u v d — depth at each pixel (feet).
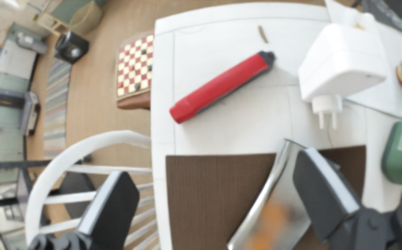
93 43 4.367
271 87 0.600
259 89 0.612
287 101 0.580
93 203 0.169
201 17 0.699
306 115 0.556
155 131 0.718
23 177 1.731
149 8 3.825
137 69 2.210
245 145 0.615
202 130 0.663
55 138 4.610
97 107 4.003
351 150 0.479
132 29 3.902
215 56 0.668
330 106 0.414
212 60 0.670
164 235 0.679
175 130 0.696
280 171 0.490
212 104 0.621
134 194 0.244
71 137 4.303
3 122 4.129
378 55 0.197
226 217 0.606
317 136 0.538
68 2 3.645
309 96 0.466
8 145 4.412
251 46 0.629
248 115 0.619
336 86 0.336
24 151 5.557
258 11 0.625
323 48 0.300
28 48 4.762
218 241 0.605
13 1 2.269
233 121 0.633
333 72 0.279
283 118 0.581
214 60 0.668
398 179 0.289
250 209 0.526
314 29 0.548
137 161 3.534
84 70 4.346
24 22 4.026
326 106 0.424
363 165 0.452
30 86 5.932
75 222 0.715
